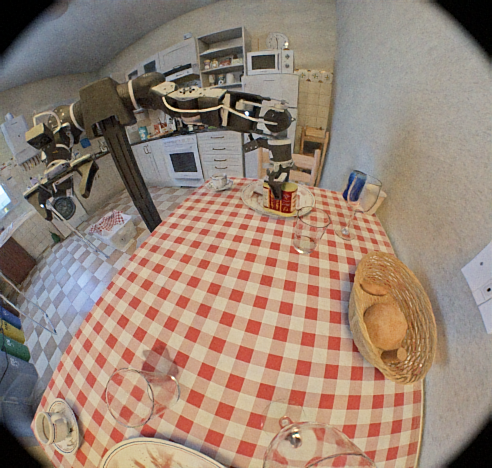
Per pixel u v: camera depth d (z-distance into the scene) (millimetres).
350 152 781
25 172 917
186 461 73
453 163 135
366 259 246
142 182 490
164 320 248
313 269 319
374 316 192
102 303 261
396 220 353
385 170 417
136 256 364
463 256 120
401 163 321
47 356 498
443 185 171
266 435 114
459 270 125
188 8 608
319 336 219
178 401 150
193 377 180
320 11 500
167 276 320
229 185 601
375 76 349
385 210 419
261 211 441
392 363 147
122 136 337
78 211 1789
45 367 426
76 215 1765
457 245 137
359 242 366
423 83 138
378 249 343
